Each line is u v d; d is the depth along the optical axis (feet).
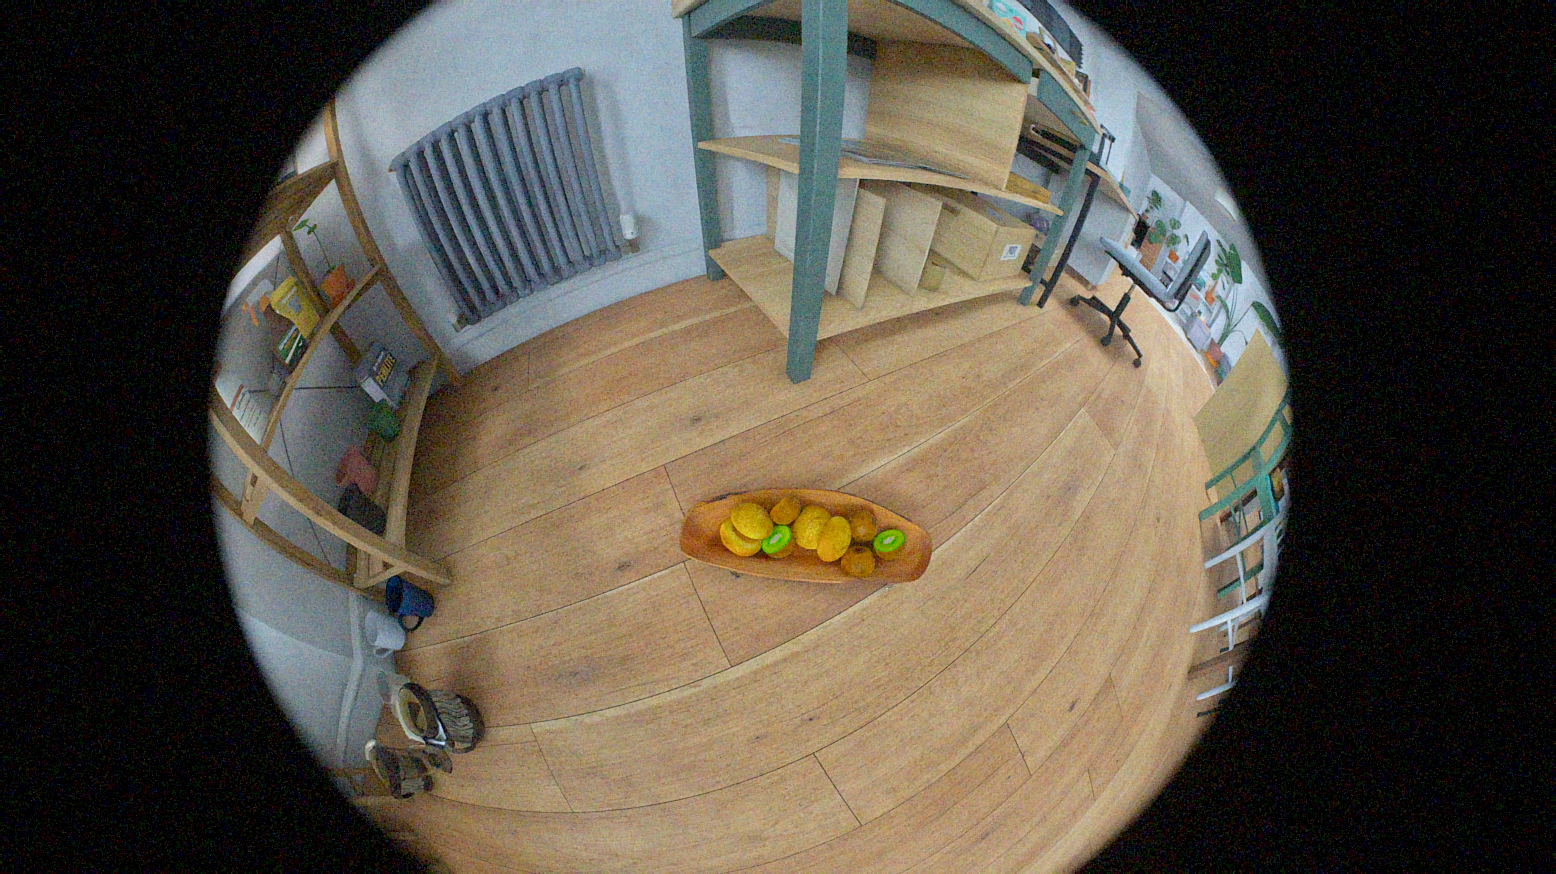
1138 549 1.444
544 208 1.873
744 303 3.076
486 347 2.739
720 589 1.684
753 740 1.216
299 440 0.798
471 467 2.121
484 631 1.443
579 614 1.579
